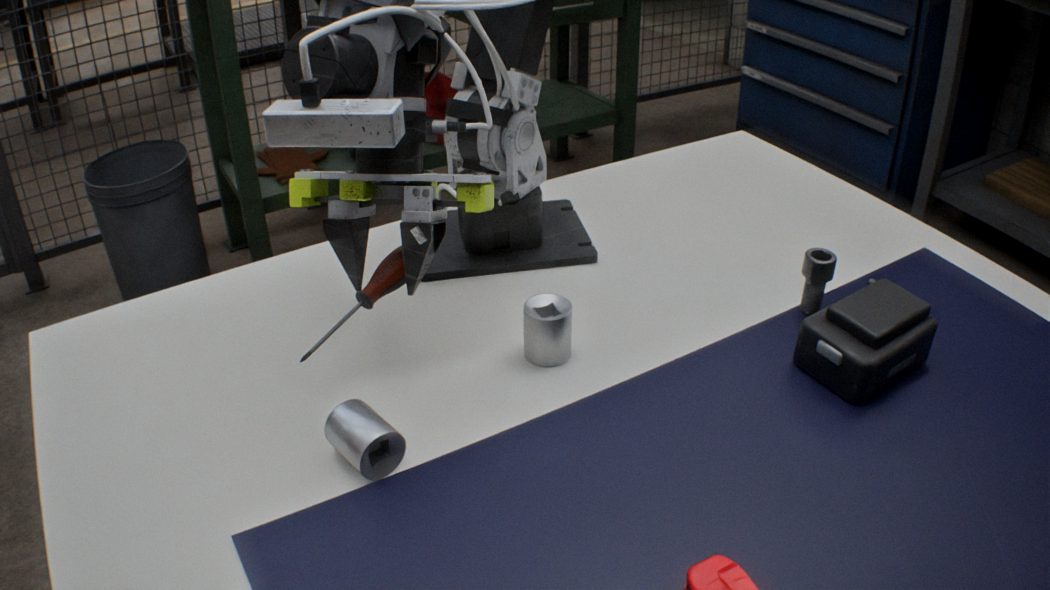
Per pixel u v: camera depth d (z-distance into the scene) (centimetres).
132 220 190.3
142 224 191.7
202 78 206.7
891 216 88.7
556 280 78.0
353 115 49.3
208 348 69.5
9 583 130.0
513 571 49.0
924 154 222.9
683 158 102.2
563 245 81.8
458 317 73.1
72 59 447.9
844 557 48.5
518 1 60.9
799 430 59.0
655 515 52.6
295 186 63.8
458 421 61.4
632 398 62.8
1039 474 52.9
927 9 211.5
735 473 55.5
